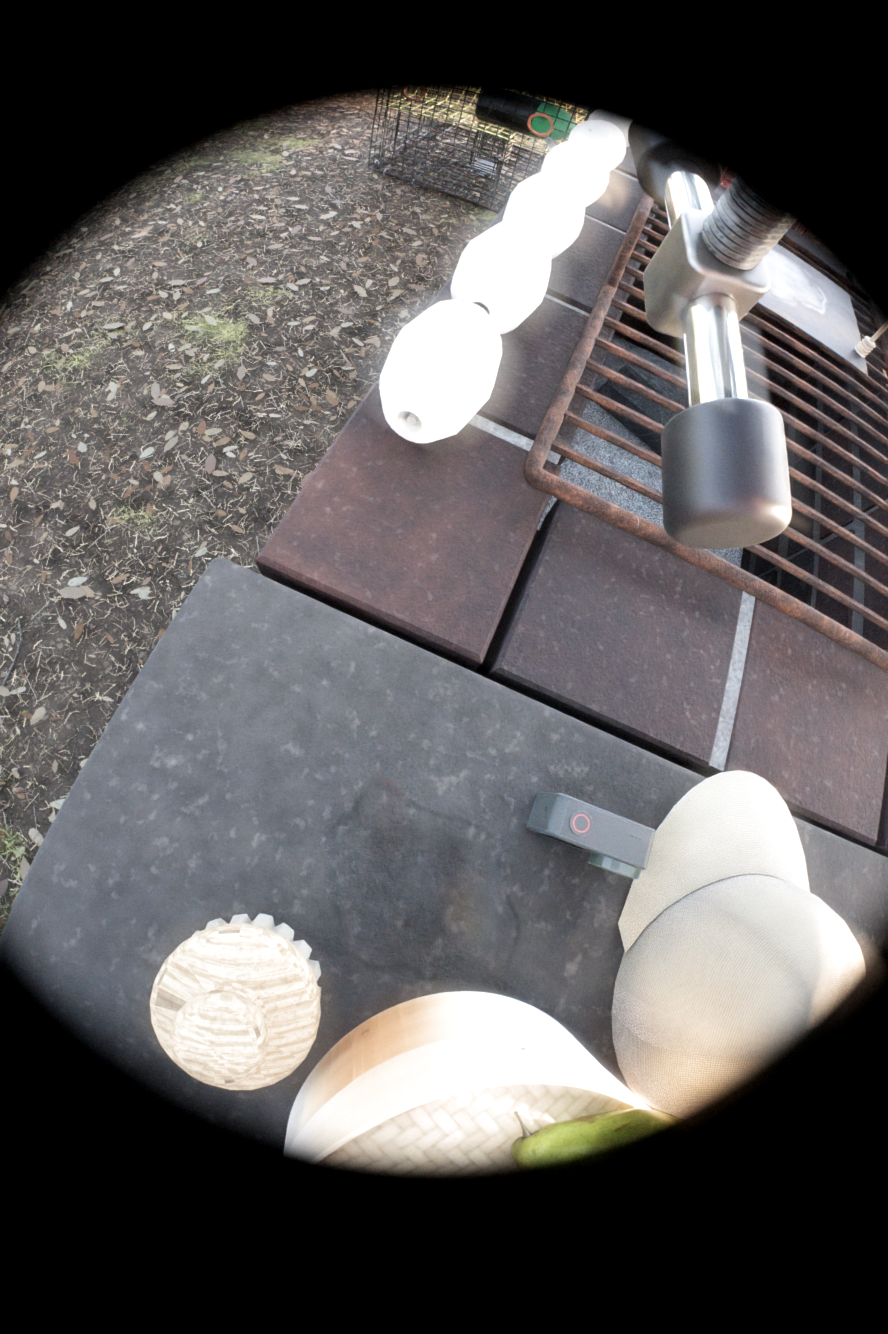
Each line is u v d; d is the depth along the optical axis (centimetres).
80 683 75.9
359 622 34.7
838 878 34.2
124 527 85.4
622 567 40.2
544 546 39.9
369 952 28.1
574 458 40.6
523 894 30.6
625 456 83.9
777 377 87.6
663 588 40.2
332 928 28.2
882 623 41.0
